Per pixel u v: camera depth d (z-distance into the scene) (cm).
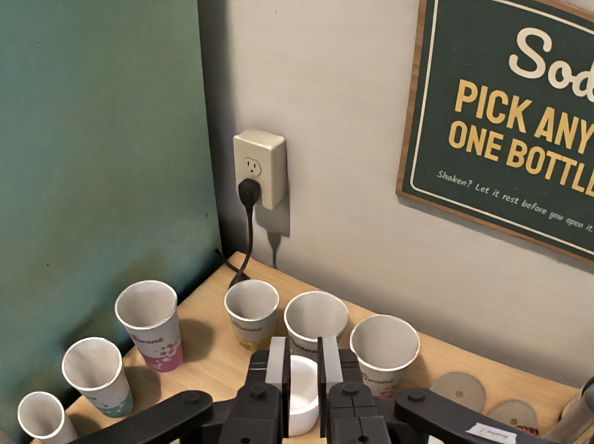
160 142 65.3
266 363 15.1
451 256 66.1
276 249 87.6
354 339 58.4
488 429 9.5
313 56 61.8
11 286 48.2
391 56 55.6
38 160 47.7
